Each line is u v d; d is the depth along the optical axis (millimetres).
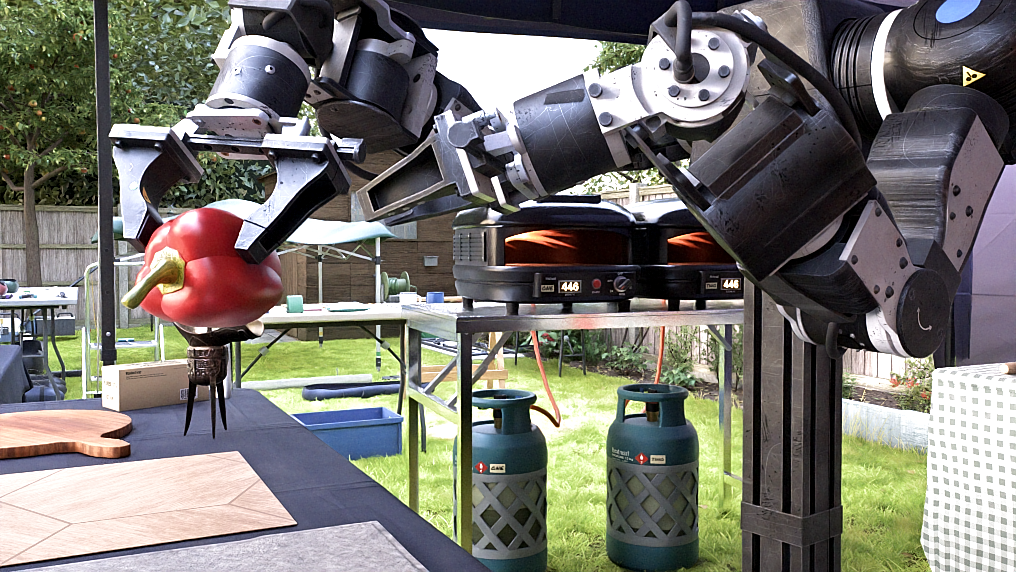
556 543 3088
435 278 10467
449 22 2611
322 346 9327
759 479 797
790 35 717
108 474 1151
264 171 12497
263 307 566
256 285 549
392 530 924
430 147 471
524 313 2548
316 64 647
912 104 638
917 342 562
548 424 5097
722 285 2749
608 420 5354
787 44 719
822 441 770
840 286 524
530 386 6574
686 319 2672
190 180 603
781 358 765
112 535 906
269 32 617
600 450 4570
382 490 1078
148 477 1134
